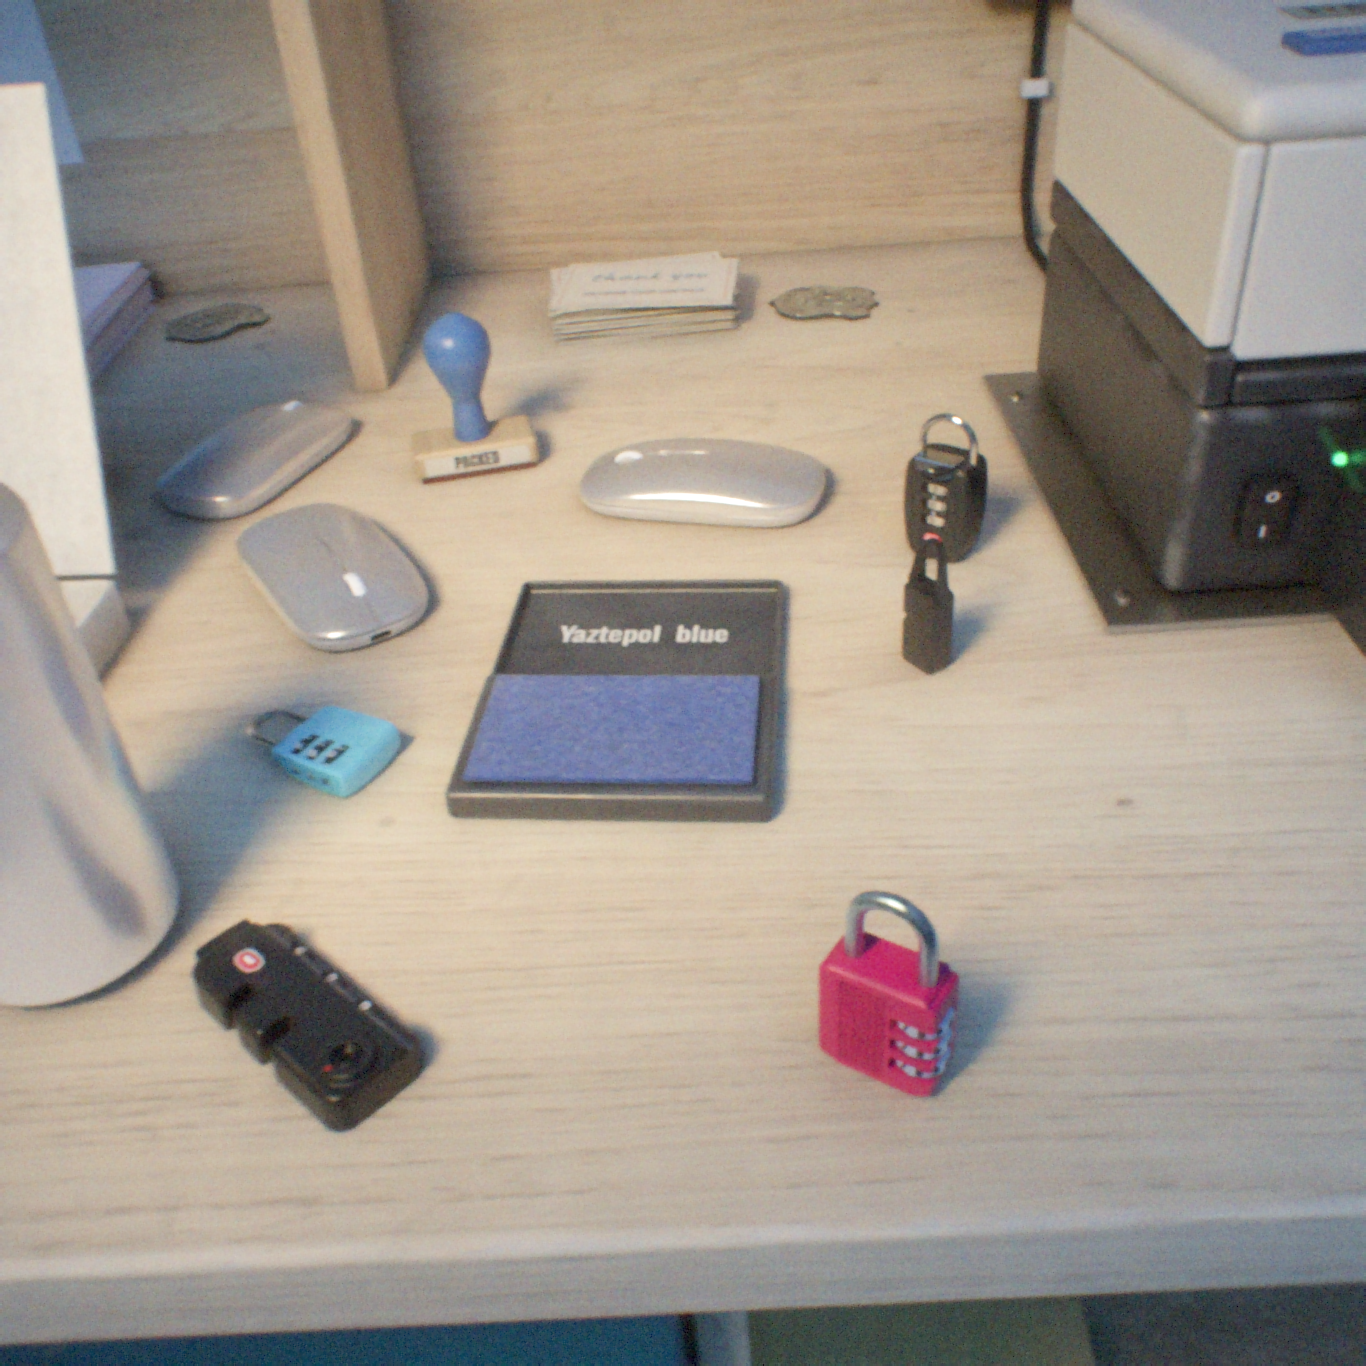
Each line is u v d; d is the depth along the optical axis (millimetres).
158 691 517
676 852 424
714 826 433
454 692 503
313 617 526
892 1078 344
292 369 777
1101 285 575
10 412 524
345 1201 330
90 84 821
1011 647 504
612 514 601
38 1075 368
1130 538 554
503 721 463
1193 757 445
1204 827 418
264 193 861
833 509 599
